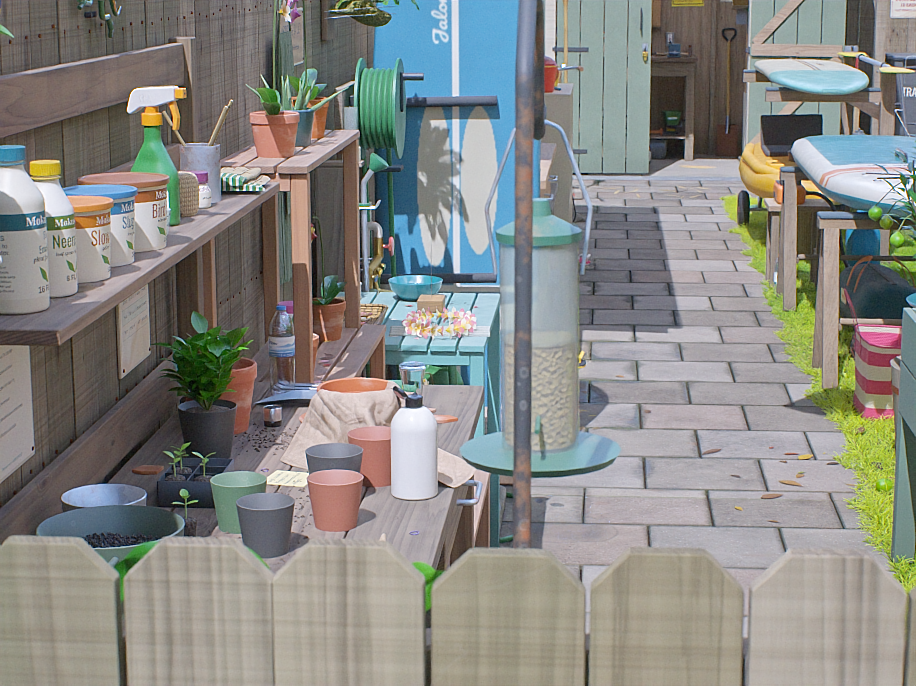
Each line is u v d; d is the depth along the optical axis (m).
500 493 5.846
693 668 1.229
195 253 3.578
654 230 11.915
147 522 2.465
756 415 7.058
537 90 1.598
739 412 7.104
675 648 1.228
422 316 4.879
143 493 2.632
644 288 9.800
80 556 1.246
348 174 4.454
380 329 4.506
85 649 1.260
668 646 1.228
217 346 3.060
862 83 10.217
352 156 4.444
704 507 5.867
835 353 7.433
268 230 4.496
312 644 1.246
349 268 4.500
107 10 3.149
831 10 14.235
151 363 3.501
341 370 4.055
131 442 3.154
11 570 1.252
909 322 5.106
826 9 14.247
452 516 3.047
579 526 5.672
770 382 7.610
